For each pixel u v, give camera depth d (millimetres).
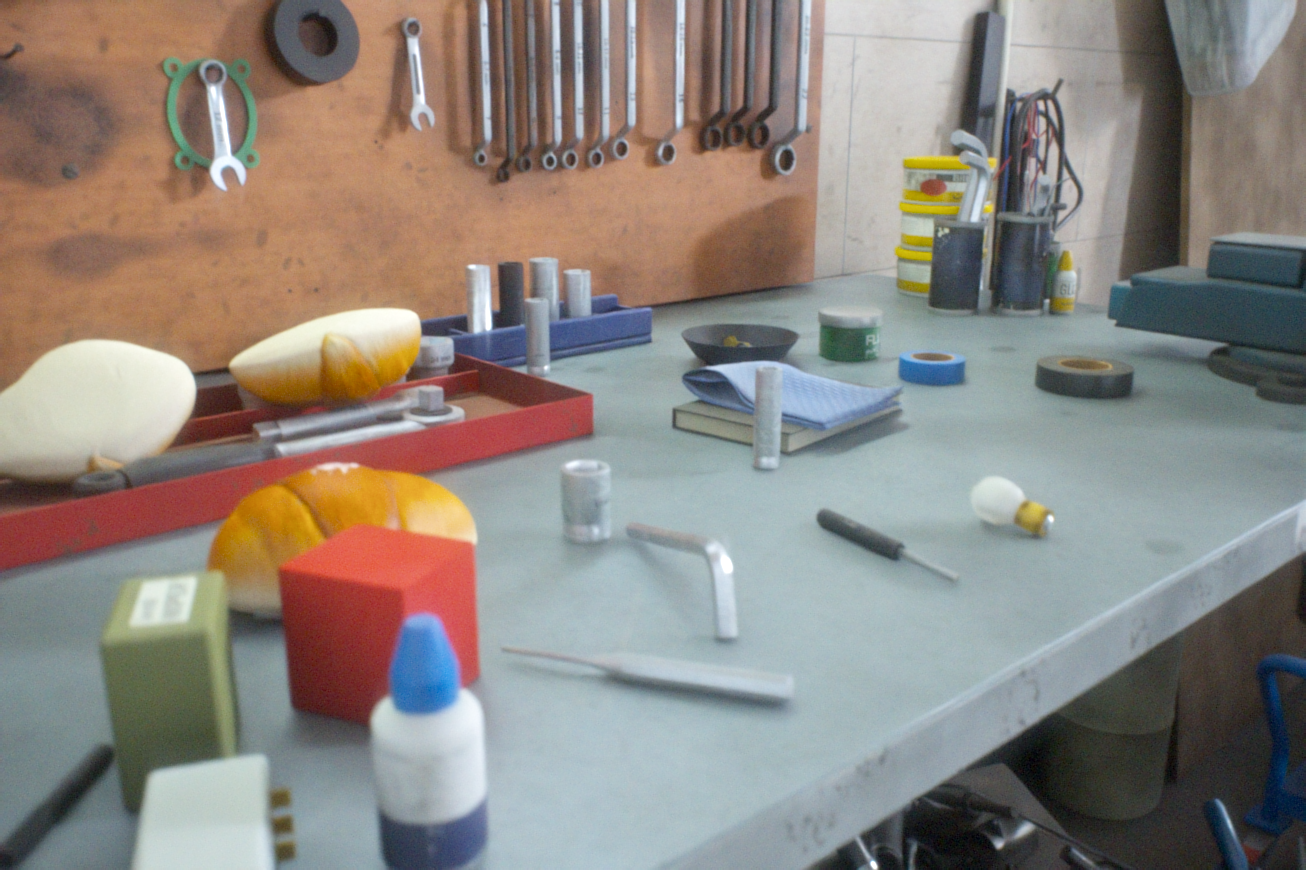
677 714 428
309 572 410
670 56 1200
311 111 958
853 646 482
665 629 497
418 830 328
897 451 751
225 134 901
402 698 324
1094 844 1956
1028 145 1646
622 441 772
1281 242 940
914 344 1083
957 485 685
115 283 885
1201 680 2152
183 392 677
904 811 1380
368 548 432
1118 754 1982
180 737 365
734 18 1248
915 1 1489
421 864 331
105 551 582
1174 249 2134
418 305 1065
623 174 1192
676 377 951
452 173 1059
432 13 1011
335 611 410
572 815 368
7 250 831
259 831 311
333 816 367
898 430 799
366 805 373
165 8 866
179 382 679
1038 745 2125
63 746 406
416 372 879
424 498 531
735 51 1259
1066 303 1231
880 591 536
